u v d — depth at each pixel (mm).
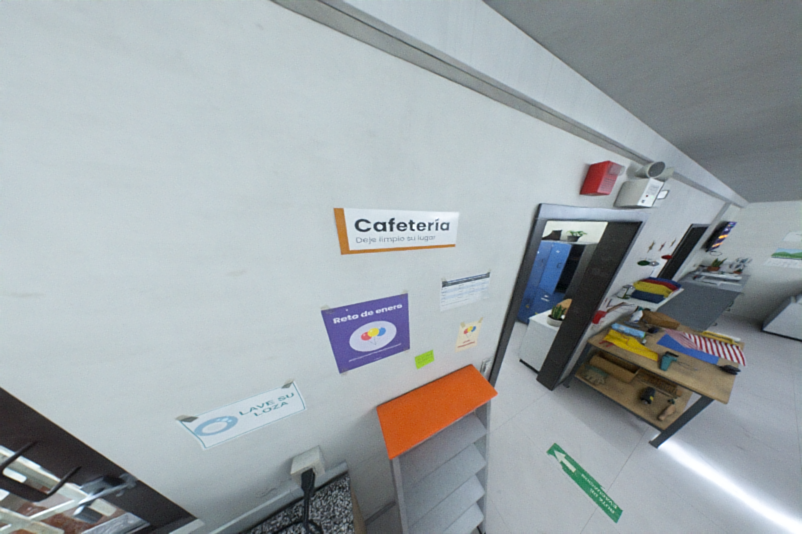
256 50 215
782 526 913
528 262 637
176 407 323
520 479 1080
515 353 2133
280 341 362
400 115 306
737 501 995
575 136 518
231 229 266
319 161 281
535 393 1629
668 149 738
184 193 232
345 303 394
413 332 528
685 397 1402
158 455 341
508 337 799
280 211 283
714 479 1081
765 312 2753
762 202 2624
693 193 1292
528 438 1286
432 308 525
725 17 286
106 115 188
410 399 602
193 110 211
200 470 392
